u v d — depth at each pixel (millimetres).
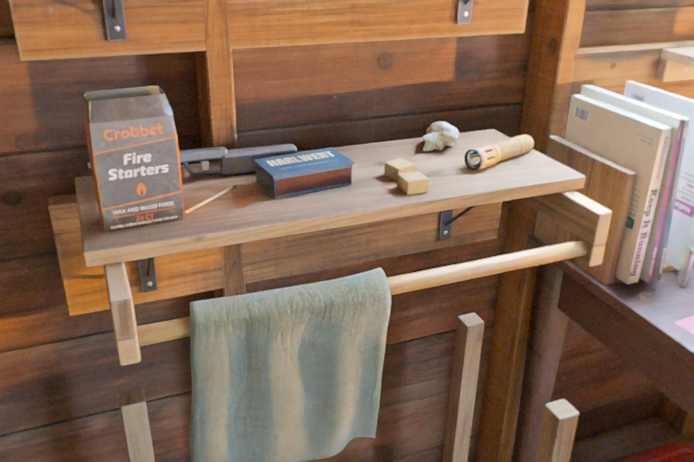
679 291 1109
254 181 922
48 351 1114
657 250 1098
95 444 1222
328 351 808
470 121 1247
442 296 1403
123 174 753
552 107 1198
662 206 1047
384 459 1542
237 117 1074
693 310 1057
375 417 879
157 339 724
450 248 1358
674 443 1576
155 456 1286
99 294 1011
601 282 1131
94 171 742
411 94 1178
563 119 1217
